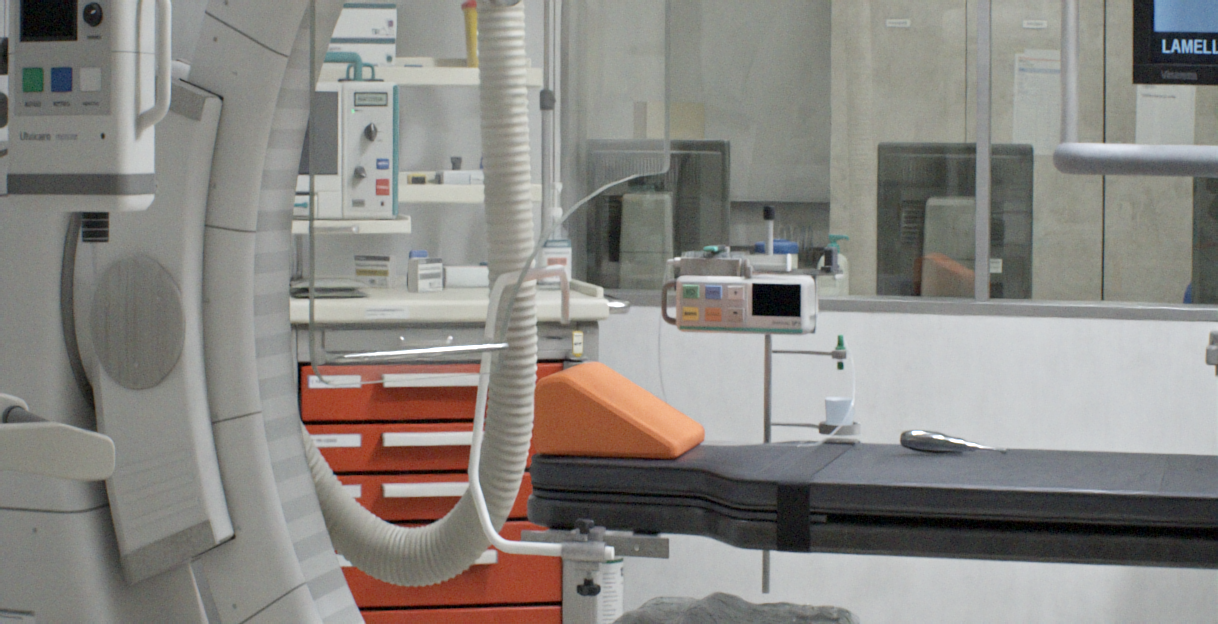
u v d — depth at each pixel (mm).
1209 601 5721
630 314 6083
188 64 4221
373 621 5373
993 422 5847
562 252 5709
